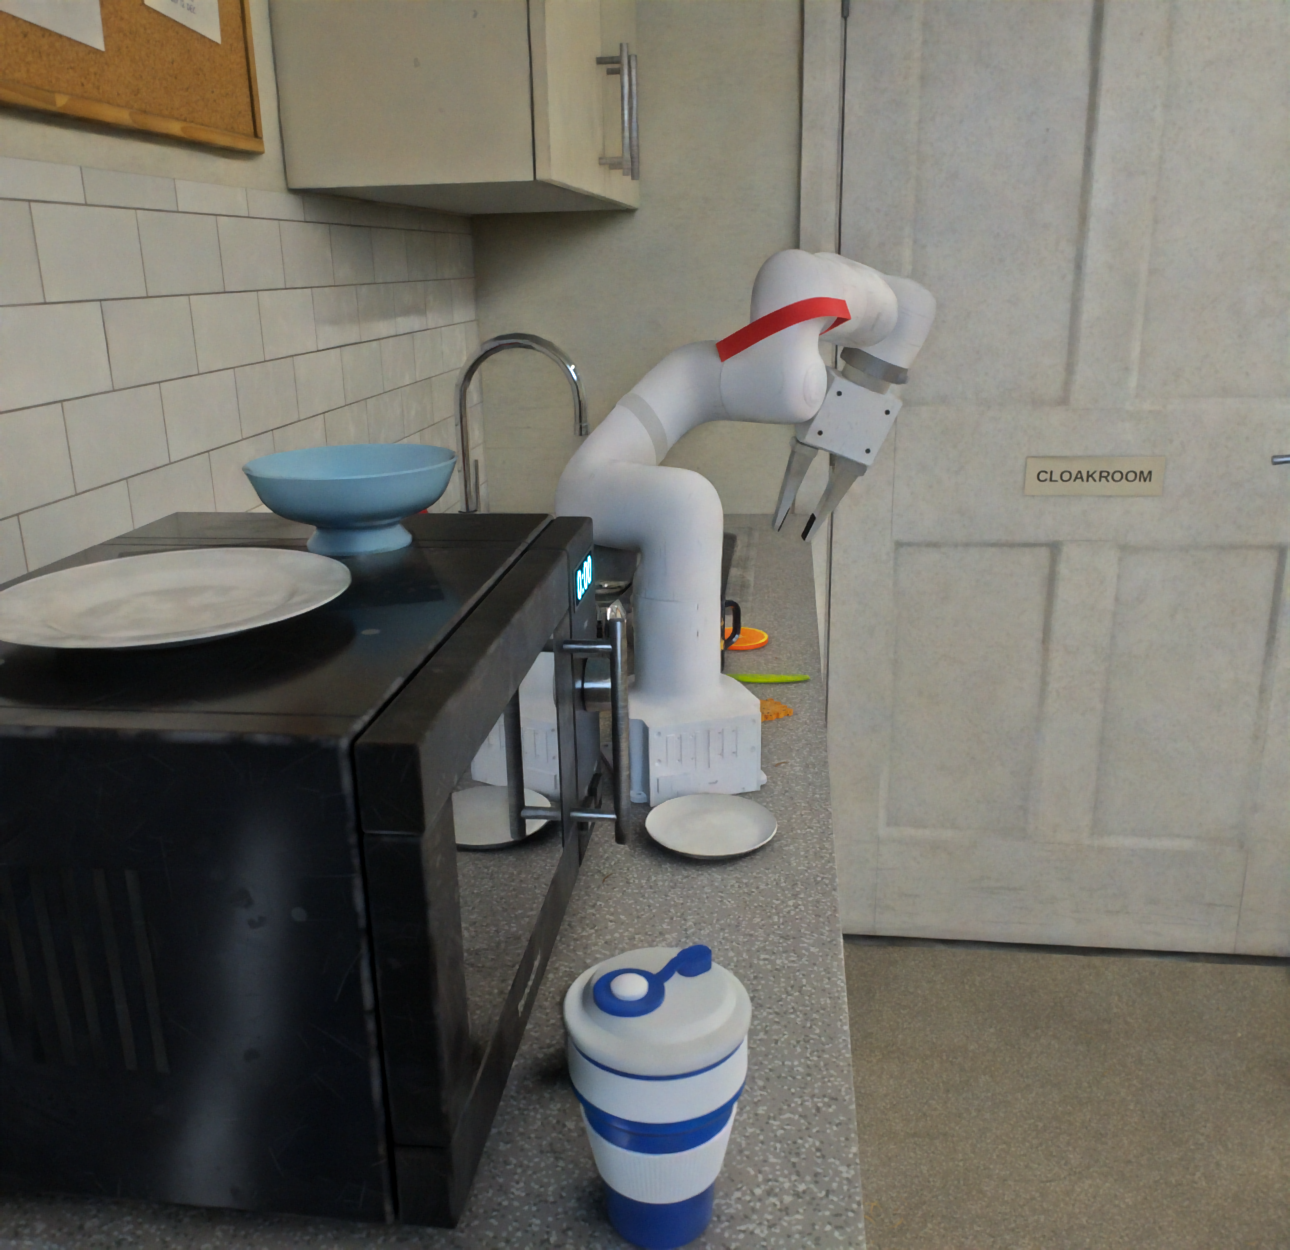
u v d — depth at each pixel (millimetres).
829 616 2248
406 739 492
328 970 524
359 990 525
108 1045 554
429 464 868
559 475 2231
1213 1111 1921
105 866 524
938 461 2129
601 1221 581
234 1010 538
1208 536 2103
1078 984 2262
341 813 500
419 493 786
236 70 1179
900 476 2146
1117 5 1883
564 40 1355
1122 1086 1983
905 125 1975
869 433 1328
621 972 560
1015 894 2355
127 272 1006
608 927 838
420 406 1816
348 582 664
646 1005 535
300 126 1313
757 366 1105
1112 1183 1778
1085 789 2272
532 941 719
